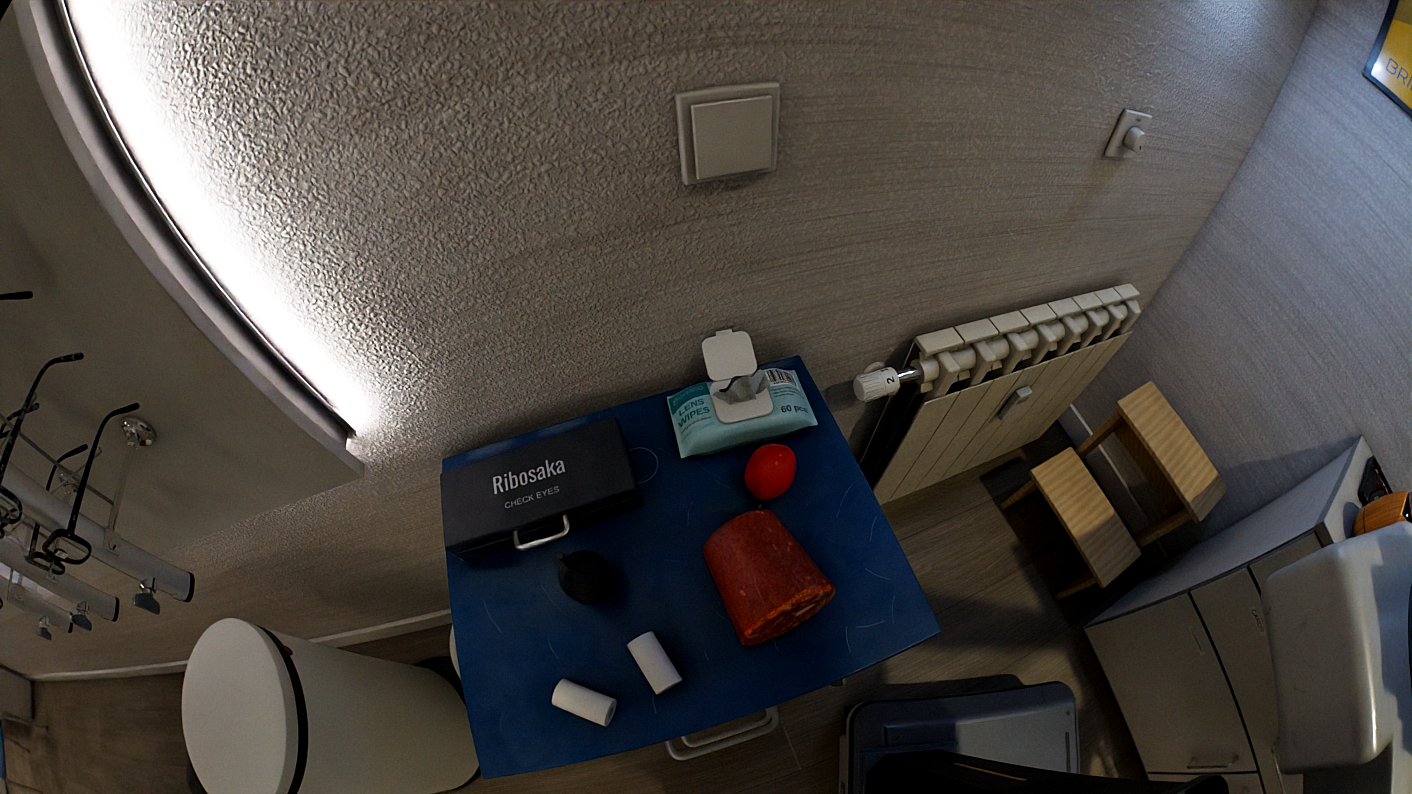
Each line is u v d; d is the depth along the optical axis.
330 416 0.408
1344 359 0.498
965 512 1.326
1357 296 0.432
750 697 0.423
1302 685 0.147
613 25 0.263
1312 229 0.498
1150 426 0.951
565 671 0.430
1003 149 0.471
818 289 0.586
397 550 0.740
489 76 0.260
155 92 0.109
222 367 0.244
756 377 0.527
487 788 0.888
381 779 0.565
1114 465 1.300
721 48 0.305
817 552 0.505
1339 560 0.145
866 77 0.359
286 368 0.334
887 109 0.394
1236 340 0.786
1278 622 0.186
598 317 0.500
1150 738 0.783
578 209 0.385
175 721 0.727
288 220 0.261
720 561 0.426
